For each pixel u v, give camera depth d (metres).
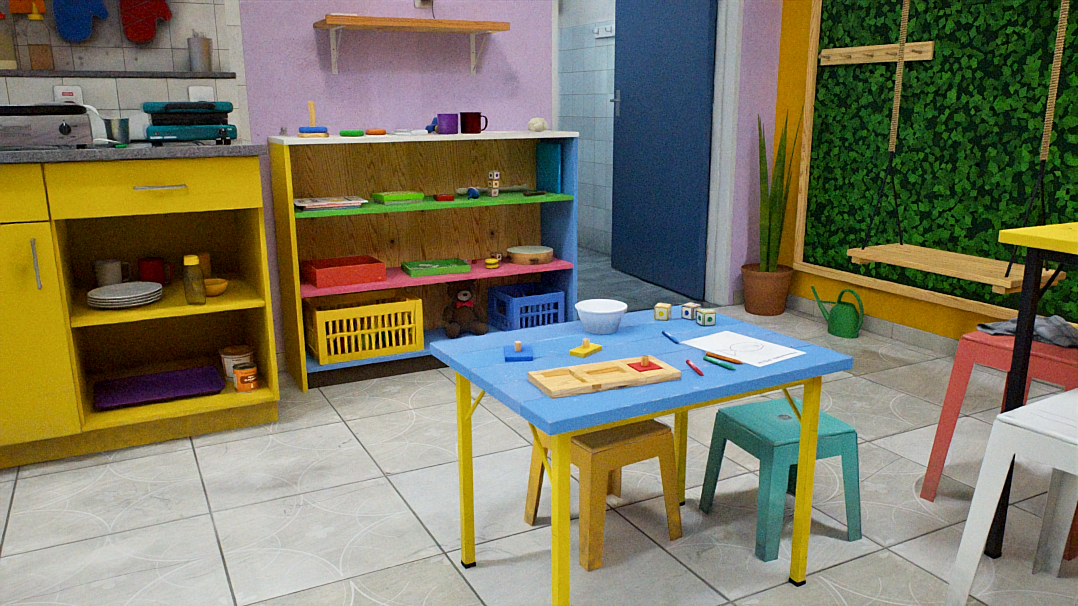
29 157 2.174
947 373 3.161
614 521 2.065
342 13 2.928
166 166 2.347
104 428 2.483
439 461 2.413
